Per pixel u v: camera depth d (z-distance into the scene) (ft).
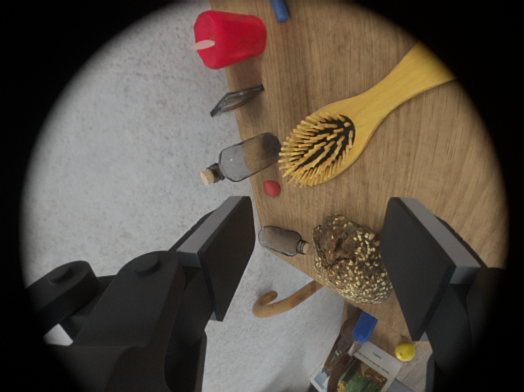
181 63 0.736
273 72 0.675
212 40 0.572
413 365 4.826
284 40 0.579
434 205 0.520
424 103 0.420
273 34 0.592
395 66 0.420
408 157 0.512
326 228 0.803
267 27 0.590
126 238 0.849
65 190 0.645
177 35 0.681
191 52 0.740
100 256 0.801
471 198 0.439
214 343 1.492
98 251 0.789
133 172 0.779
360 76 0.491
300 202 0.930
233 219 0.195
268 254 1.525
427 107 0.420
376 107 0.476
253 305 1.511
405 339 2.385
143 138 0.758
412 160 0.508
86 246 0.753
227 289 0.187
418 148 0.482
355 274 0.718
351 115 0.534
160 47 0.666
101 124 0.650
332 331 3.470
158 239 0.946
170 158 0.853
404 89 0.410
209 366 1.558
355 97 0.502
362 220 0.730
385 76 0.449
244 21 0.542
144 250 0.920
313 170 0.719
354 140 0.566
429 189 0.511
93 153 0.666
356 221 0.753
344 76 0.520
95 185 0.706
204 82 0.821
